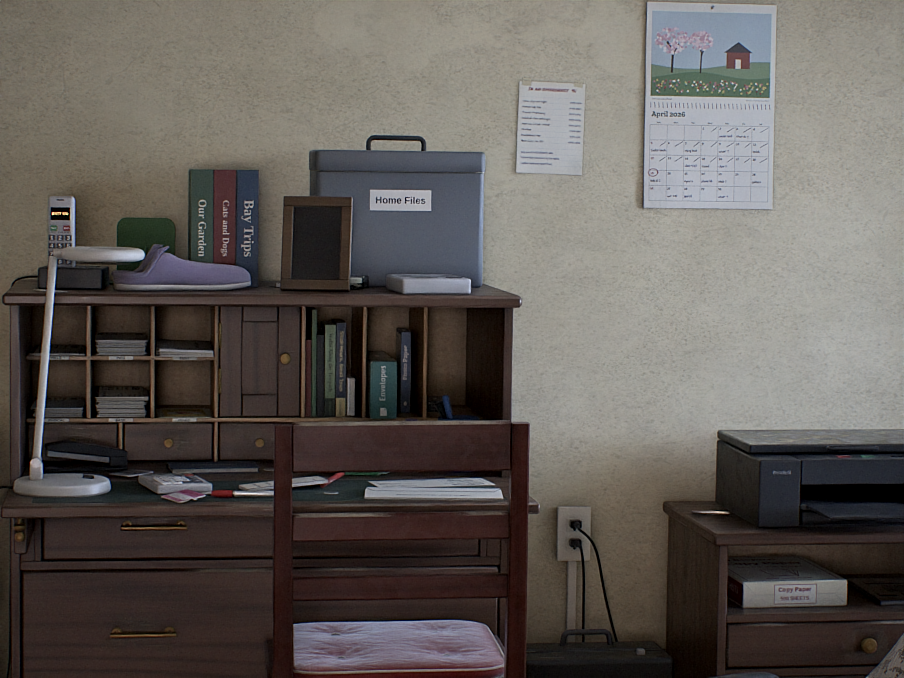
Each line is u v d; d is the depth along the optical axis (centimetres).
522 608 362.5
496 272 460.7
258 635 407.7
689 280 466.7
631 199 463.6
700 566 439.5
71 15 444.3
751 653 427.9
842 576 469.2
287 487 354.5
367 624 398.4
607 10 459.8
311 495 385.6
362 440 355.2
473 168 430.8
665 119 463.0
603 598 469.3
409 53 454.6
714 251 467.0
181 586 405.0
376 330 453.6
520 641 363.6
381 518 358.0
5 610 451.5
